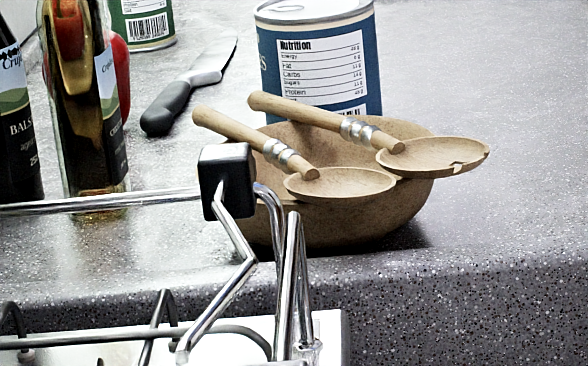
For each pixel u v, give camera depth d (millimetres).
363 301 758
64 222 967
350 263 767
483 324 762
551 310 758
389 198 820
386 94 1192
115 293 764
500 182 951
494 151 1016
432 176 792
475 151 822
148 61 1404
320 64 999
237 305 760
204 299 760
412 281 753
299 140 962
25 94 976
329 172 831
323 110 927
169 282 769
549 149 1007
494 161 994
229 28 1500
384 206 822
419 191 843
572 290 753
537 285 752
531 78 1194
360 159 955
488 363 770
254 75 1302
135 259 886
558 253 750
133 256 891
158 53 1433
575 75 1189
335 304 759
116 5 1432
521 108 1112
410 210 844
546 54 1266
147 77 1341
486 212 900
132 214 968
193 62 1352
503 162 990
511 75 1209
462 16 1449
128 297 762
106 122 935
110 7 1443
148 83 1318
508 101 1134
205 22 1555
